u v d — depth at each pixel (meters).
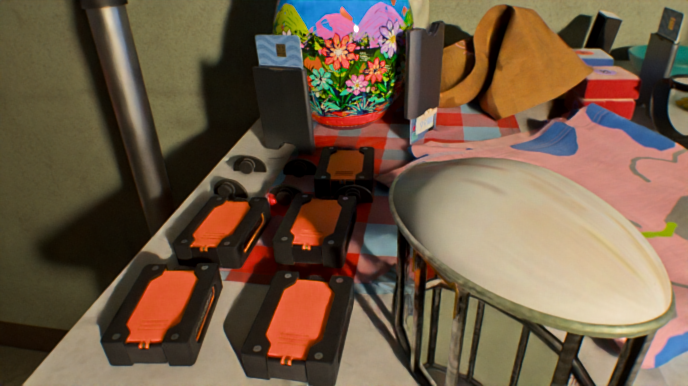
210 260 0.286
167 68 0.811
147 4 0.759
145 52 0.803
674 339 0.209
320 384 0.212
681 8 0.633
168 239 0.320
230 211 0.319
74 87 0.862
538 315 0.140
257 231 0.314
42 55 0.839
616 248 0.144
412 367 0.215
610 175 0.358
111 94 0.433
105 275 1.109
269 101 0.417
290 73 0.392
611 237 0.147
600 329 0.134
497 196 0.165
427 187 0.186
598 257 0.142
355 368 0.222
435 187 0.183
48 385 0.218
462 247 0.158
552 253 0.144
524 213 0.157
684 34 0.649
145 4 0.760
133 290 0.250
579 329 0.136
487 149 0.415
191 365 0.225
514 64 0.460
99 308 0.263
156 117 0.865
